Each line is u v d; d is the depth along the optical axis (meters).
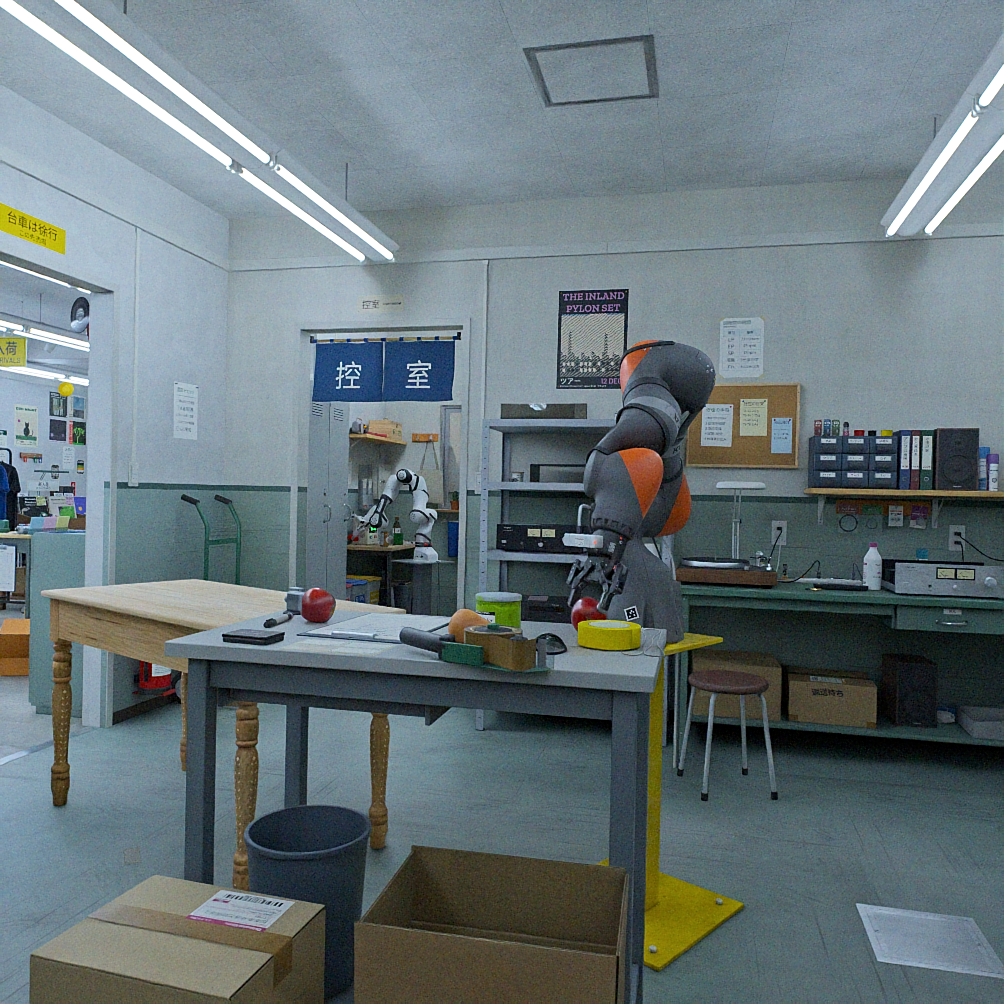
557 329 4.361
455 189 4.254
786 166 3.870
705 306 4.185
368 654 1.455
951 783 3.380
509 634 1.399
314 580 4.990
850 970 2.013
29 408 10.231
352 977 1.644
